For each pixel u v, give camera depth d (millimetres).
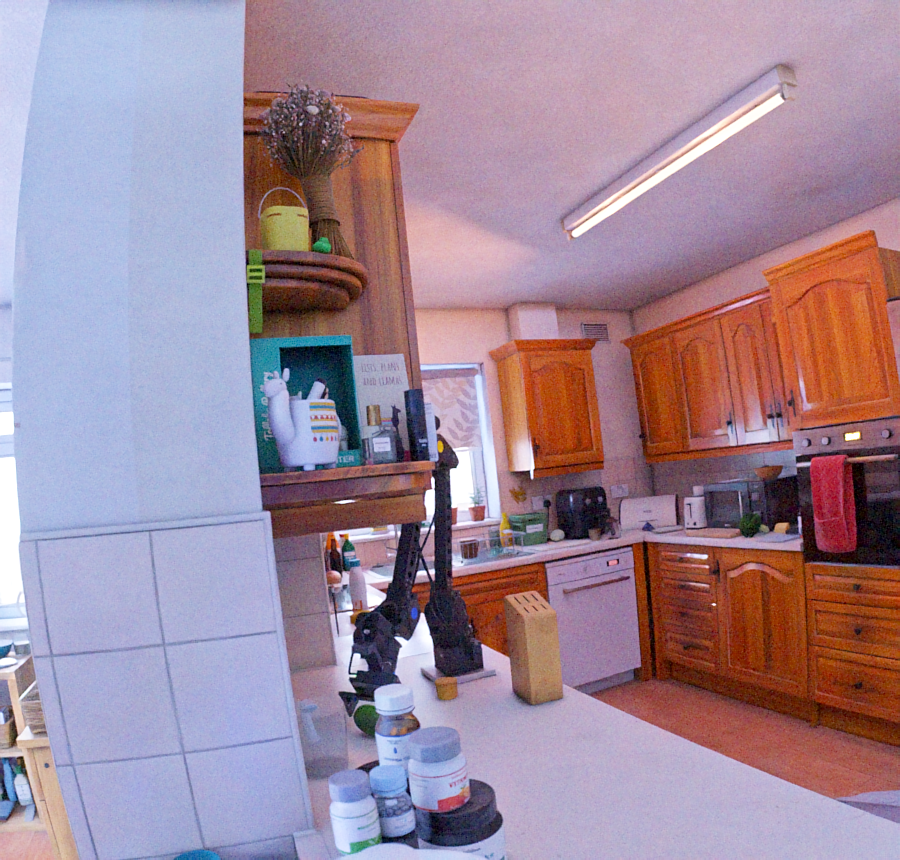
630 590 3610
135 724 728
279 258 945
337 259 1003
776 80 1529
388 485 959
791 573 2646
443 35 1375
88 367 765
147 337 797
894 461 2129
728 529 3210
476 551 3433
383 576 3205
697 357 3522
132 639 742
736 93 1676
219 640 783
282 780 787
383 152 1218
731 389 3288
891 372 2117
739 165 2189
